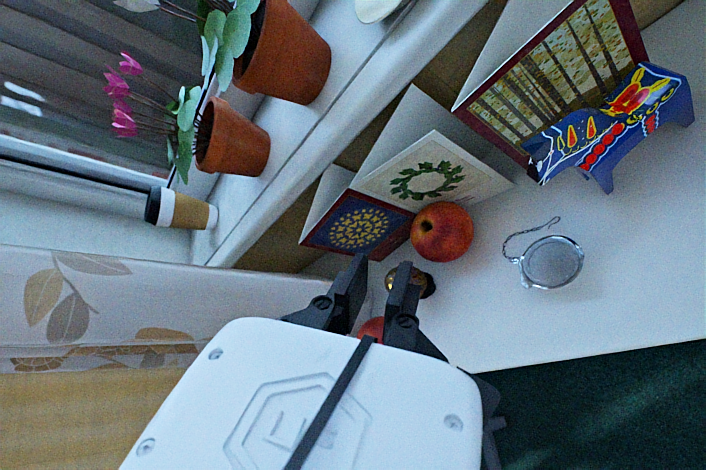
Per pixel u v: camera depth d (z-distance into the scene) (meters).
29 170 0.518
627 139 0.225
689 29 0.245
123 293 0.290
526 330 0.321
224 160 0.383
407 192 0.347
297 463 0.079
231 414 0.095
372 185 0.330
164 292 0.309
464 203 0.378
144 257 0.645
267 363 0.109
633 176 0.266
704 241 0.230
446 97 0.316
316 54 0.298
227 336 0.120
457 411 0.095
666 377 0.715
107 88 0.300
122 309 0.293
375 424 0.091
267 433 0.090
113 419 1.511
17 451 1.284
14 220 0.535
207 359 0.113
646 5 0.253
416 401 0.097
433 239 0.344
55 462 1.342
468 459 0.085
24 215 0.546
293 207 0.463
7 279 0.245
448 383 0.101
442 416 0.093
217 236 0.557
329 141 0.307
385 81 0.253
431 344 0.138
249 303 0.360
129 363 0.496
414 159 0.289
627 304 0.262
